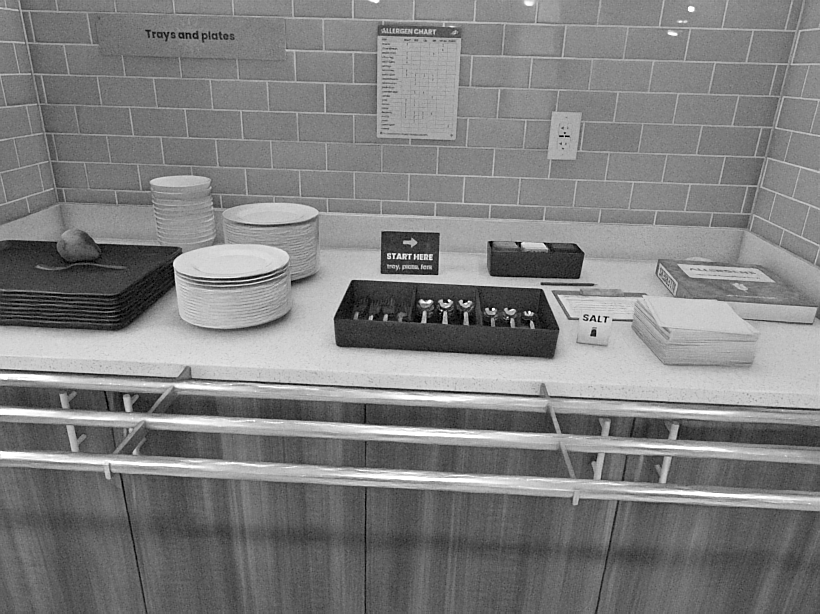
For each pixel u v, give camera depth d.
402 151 1.655
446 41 1.541
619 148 1.623
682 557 1.205
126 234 1.765
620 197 1.672
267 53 1.573
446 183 1.682
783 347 1.191
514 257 1.523
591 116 1.596
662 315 1.142
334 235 1.734
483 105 1.599
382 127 1.629
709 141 1.604
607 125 1.602
